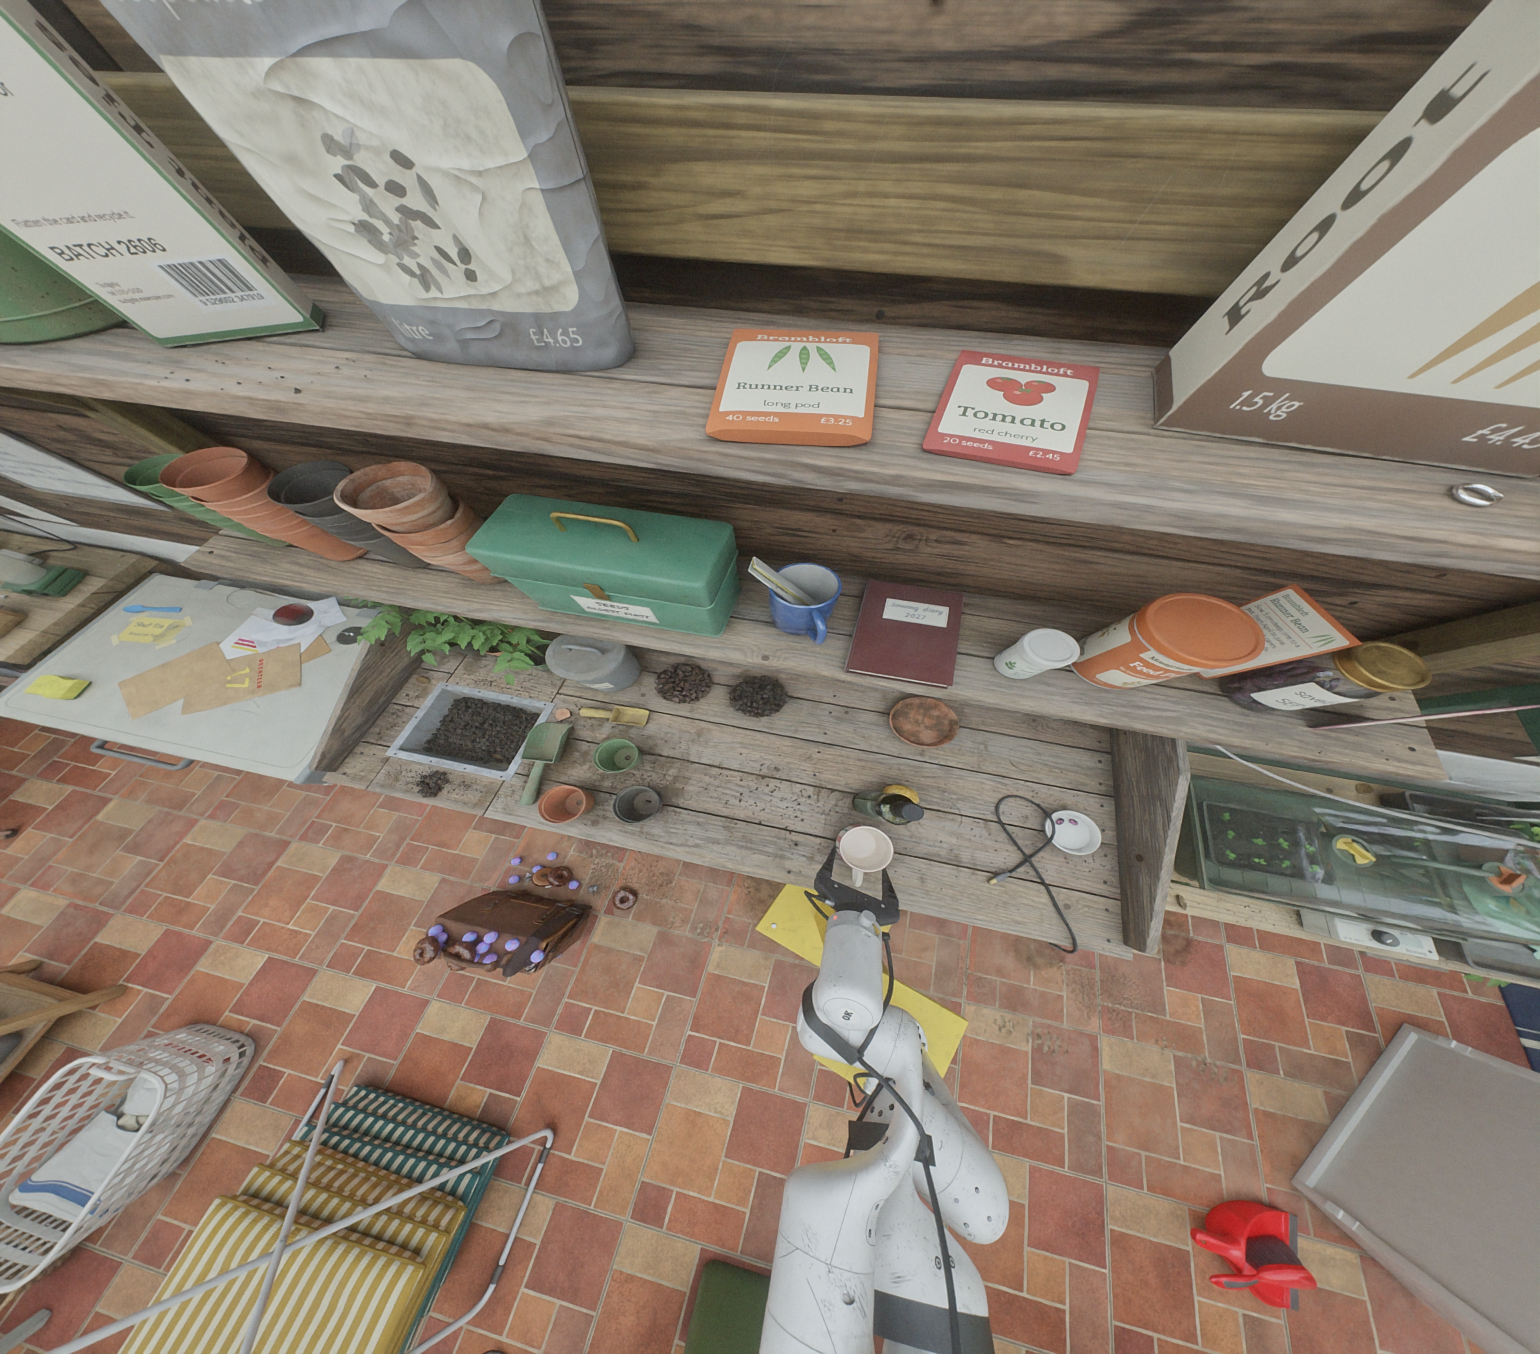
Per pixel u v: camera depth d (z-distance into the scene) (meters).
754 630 0.516
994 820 0.806
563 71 0.195
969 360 0.232
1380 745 0.441
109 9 0.136
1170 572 0.449
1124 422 0.209
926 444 0.199
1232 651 0.367
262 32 0.131
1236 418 0.192
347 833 1.616
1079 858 0.773
